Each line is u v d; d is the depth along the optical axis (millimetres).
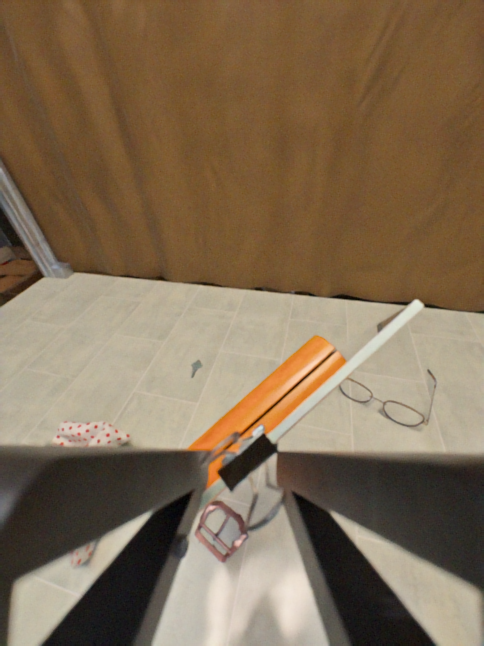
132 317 656
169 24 428
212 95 468
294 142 486
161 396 483
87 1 437
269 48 420
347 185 502
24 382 524
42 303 721
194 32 423
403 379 483
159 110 505
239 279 704
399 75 405
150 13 424
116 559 54
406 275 598
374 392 466
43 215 732
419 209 505
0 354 585
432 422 421
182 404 469
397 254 568
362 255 599
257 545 321
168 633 273
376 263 596
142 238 713
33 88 531
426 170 464
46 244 775
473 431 408
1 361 569
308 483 61
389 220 534
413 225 525
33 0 448
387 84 413
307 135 477
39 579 309
